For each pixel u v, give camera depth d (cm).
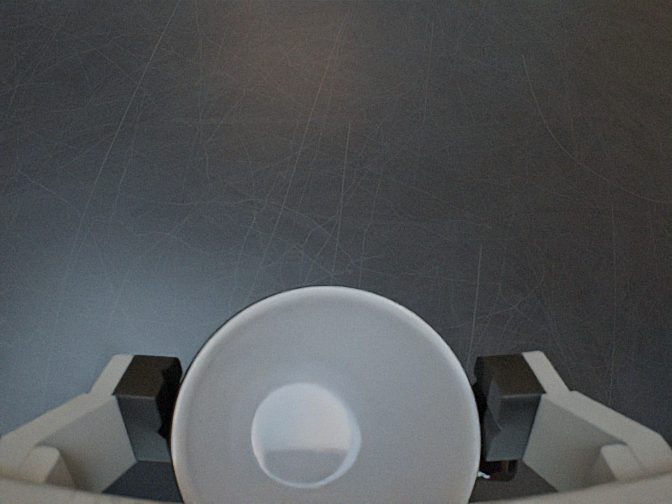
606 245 18.2
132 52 16.7
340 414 13.2
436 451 10.6
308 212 15.8
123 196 14.7
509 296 16.3
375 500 11.4
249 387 12.7
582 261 17.6
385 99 18.2
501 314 16.0
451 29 20.7
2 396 11.7
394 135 17.7
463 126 18.6
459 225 16.9
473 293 16.0
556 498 5.1
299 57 18.1
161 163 15.3
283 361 13.0
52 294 13.1
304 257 15.2
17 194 13.9
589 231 18.2
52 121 15.0
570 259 17.5
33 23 16.3
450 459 9.9
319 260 15.3
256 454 12.3
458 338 15.3
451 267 16.2
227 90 16.9
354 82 18.2
